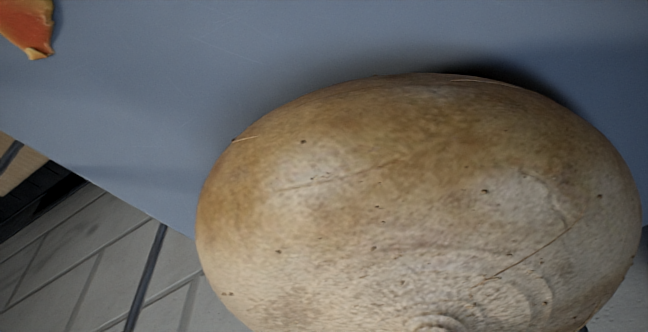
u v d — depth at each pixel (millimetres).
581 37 274
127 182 320
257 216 222
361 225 211
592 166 222
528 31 273
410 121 216
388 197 209
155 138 305
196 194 324
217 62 282
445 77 236
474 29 272
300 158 218
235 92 290
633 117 297
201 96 292
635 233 239
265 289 231
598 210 222
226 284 241
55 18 271
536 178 213
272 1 266
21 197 1232
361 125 217
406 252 210
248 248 226
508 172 211
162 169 315
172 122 300
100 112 297
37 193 1226
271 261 224
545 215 213
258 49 278
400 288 215
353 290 218
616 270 237
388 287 216
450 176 209
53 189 1385
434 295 215
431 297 215
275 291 230
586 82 287
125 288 806
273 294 231
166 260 790
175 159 312
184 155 310
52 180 1208
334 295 223
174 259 778
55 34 275
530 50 278
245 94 291
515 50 278
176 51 279
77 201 1220
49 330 863
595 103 293
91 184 1243
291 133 224
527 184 212
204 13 269
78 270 955
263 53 279
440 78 234
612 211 226
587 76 285
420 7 267
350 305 222
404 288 215
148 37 275
